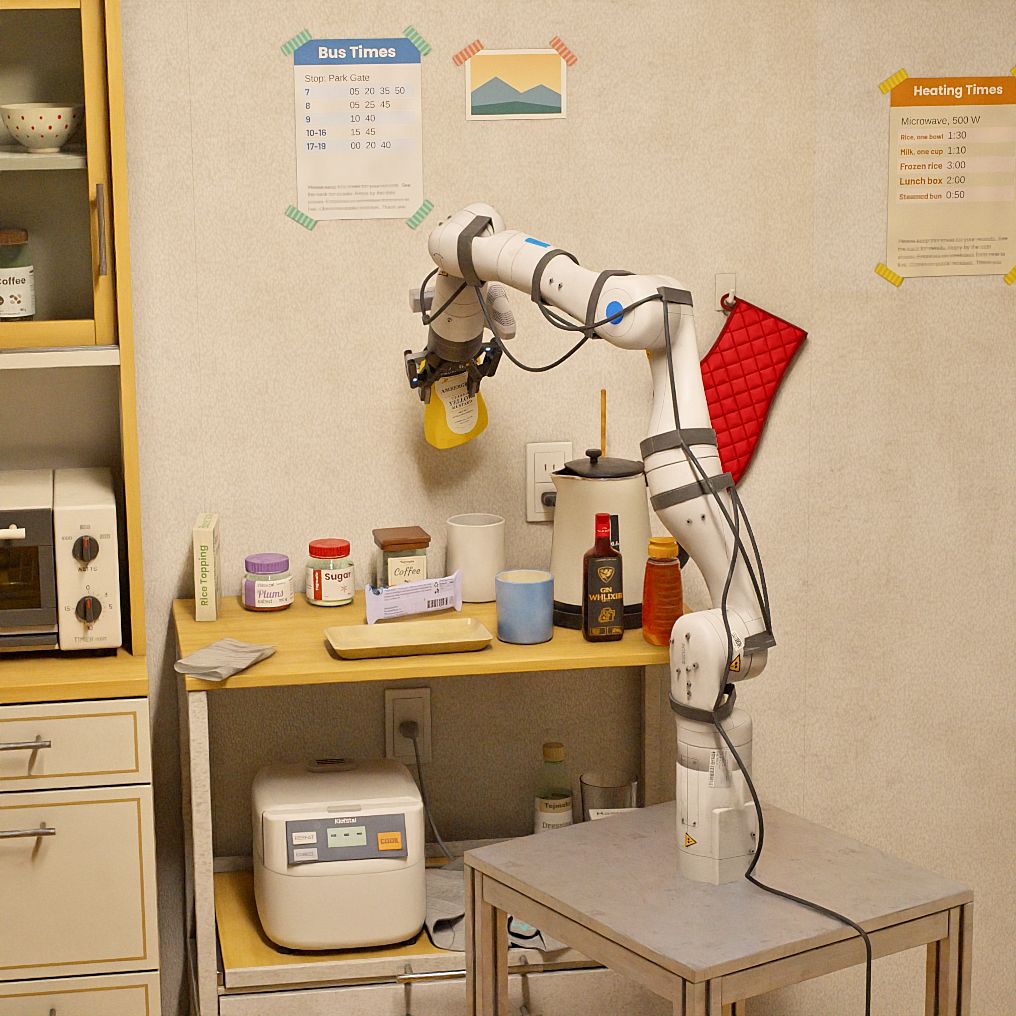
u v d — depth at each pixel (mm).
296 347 3718
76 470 3613
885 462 3909
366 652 3419
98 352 3360
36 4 3278
